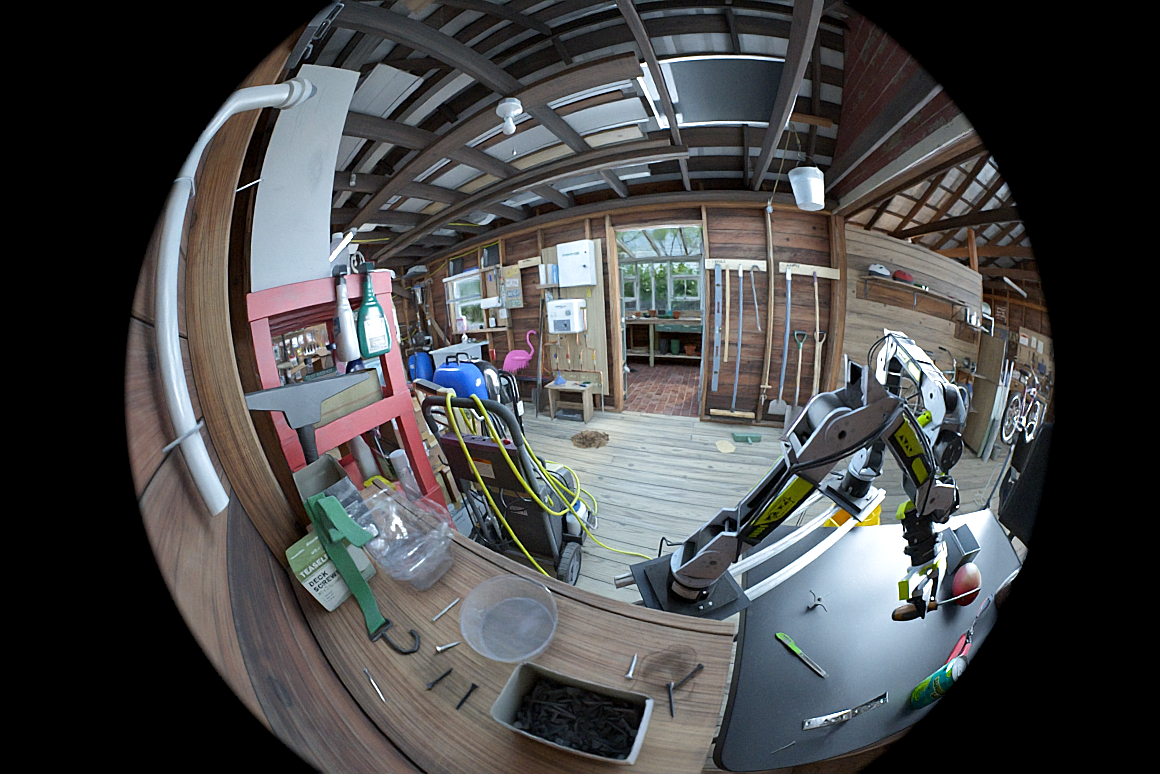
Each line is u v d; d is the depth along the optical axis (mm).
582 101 892
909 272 1247
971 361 908
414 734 79
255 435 214
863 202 1046
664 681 169
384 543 342
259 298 293
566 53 931
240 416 183
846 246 1552
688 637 215
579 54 958
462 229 2560
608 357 3040
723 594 371
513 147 1306
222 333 140
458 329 3732
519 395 3435
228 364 158
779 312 2144
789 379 2290
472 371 1520
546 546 1194
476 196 1699
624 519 1560
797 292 2002
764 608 346
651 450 2300
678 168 1952
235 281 367
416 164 992
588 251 2468
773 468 316
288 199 285
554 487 1080
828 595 311
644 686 166
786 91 476
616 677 180
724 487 1722
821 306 1930
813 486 243
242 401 187
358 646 158
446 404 784
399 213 1811
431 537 374
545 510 964
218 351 136
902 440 173
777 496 270
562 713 131
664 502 1669
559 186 2132
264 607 76
